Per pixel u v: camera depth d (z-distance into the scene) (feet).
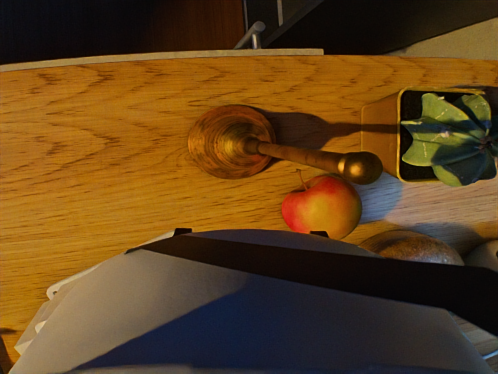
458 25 1.977
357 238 1.149
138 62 0.959
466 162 0.776
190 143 0.997
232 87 1.011
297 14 1.883
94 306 0.166
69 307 0.180
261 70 1.016
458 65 1.114
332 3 1.599
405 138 0.864
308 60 1.033
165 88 0.982
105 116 0.968
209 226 1.064
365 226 1.147
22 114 0.930
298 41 2.402
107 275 0.196
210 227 1.065
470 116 0.775
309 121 1.062
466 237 1.224
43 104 0.935
